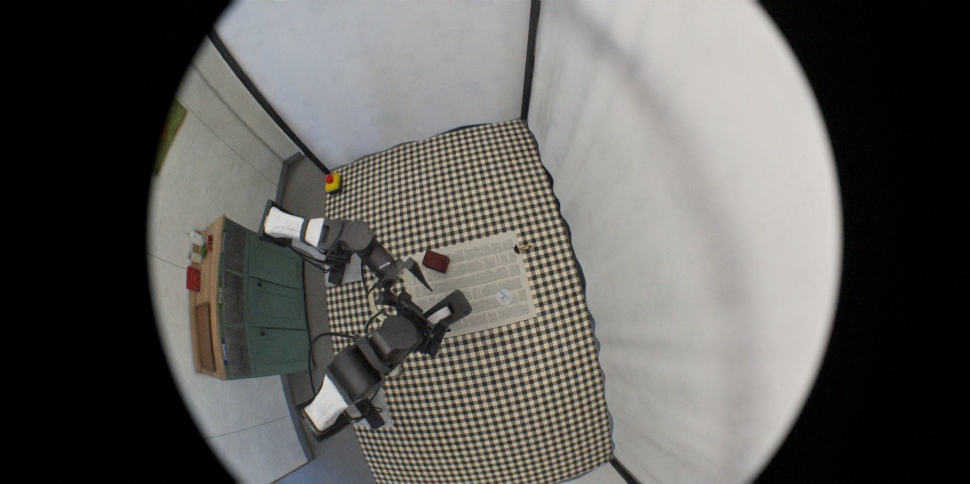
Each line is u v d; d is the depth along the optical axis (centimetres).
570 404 69.2
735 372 18.6
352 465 121.0
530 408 69.3
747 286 18.1
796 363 7.8
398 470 59.9
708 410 22.5
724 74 14.1
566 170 74.7
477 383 72.4
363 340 29.7
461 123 99.9
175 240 50.0
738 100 14.0
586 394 70.0
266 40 29.2
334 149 86.4
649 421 40.6
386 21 45.5
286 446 95.0
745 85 11.9
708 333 25.7
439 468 61.3
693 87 20.0
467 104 89.5
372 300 79.5
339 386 27.7
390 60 59.1
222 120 92.2
